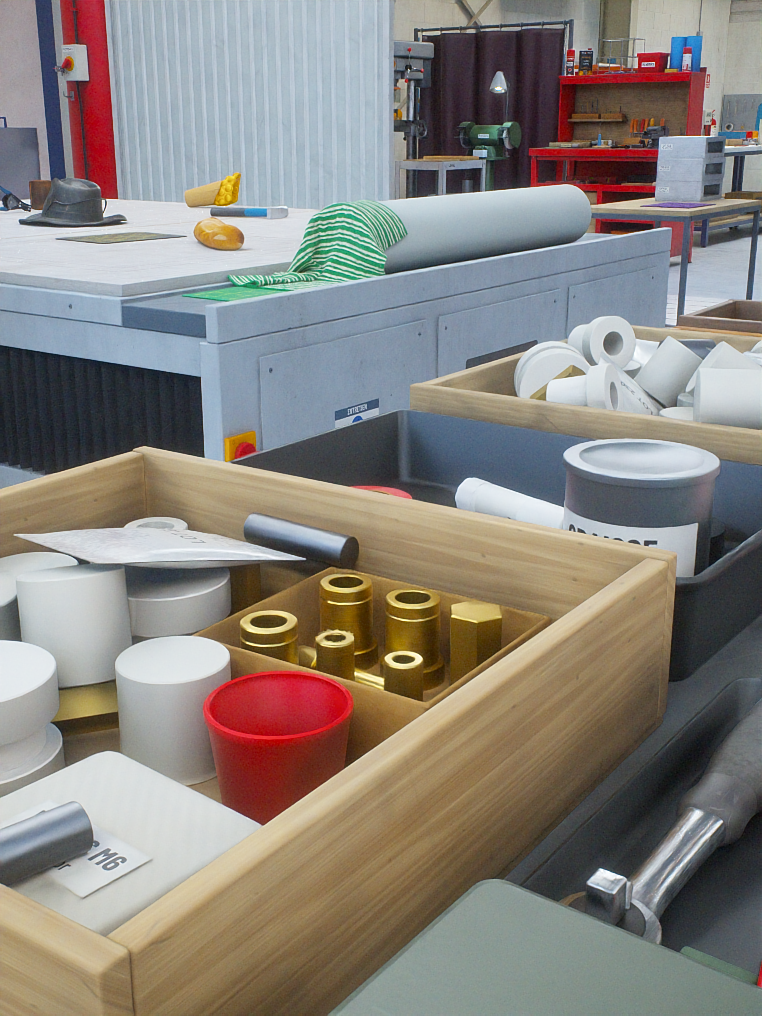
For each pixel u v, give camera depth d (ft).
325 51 20.064
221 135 21.790
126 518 2.210
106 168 23.689
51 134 27.054
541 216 10.986
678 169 16.975
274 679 1.554
